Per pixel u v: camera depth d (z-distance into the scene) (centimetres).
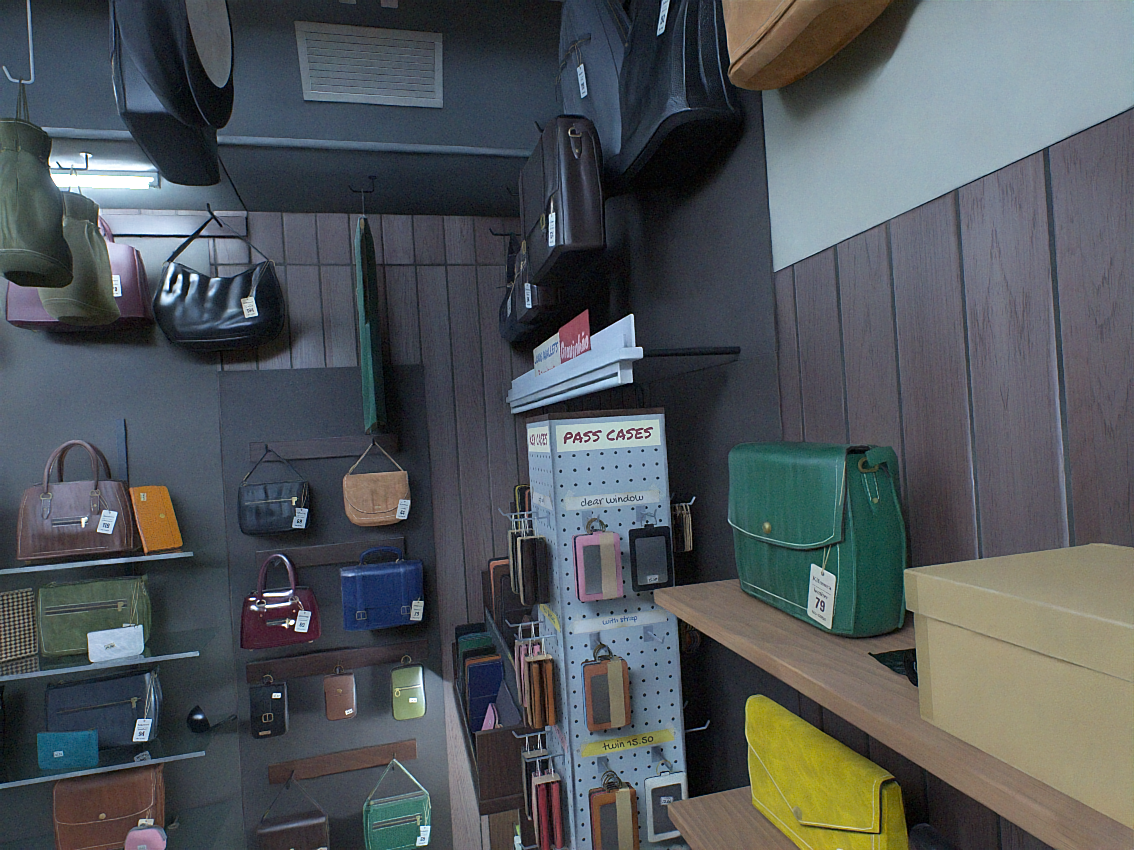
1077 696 37.4
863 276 82.6
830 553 67.1
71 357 192.6
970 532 69.2
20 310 177.0
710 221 119.1
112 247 185.7
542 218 129.7
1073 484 58.3
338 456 208.6
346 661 207.7
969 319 67.8
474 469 221.0
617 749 115.6
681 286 132.5
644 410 118.0
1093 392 56.2
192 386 200.2
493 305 223.7
